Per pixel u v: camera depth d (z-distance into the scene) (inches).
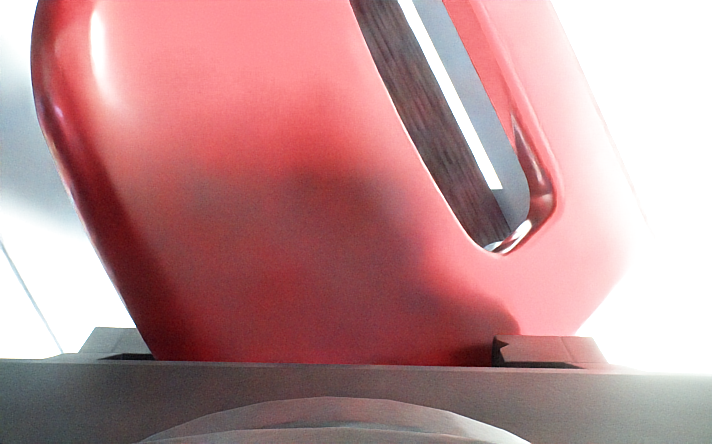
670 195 12.29
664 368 12.44
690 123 12.26
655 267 12.32
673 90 12.19
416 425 4.01
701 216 12.38
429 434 2.42
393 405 4.15
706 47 12.23
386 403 4.16
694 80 12.23
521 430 5.57
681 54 12.18
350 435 2.39
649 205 12.24
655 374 6.31
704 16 12.20
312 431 2.41
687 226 12.36
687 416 5.77
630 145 12.14
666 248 12.33
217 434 2.42
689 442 5.48
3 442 5.33
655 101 12.16
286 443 2.35
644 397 5.99
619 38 12.02
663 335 12.40
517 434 5.52
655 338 12.39
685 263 12.39
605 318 12.25
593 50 11.97
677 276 12.38
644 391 6.06
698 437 5.53
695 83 12.24
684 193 12.32
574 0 11.88
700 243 12.40
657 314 12.37
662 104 12.18
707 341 12.52
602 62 12.00
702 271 12.44
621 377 6.24
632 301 12.29
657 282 12.34
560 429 5.59
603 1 11.95
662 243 12.31
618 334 12.29
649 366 12.40
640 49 12.08
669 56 12.15
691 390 6.09
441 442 2.39
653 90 12.15
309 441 2.36
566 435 5.52
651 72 12.12
